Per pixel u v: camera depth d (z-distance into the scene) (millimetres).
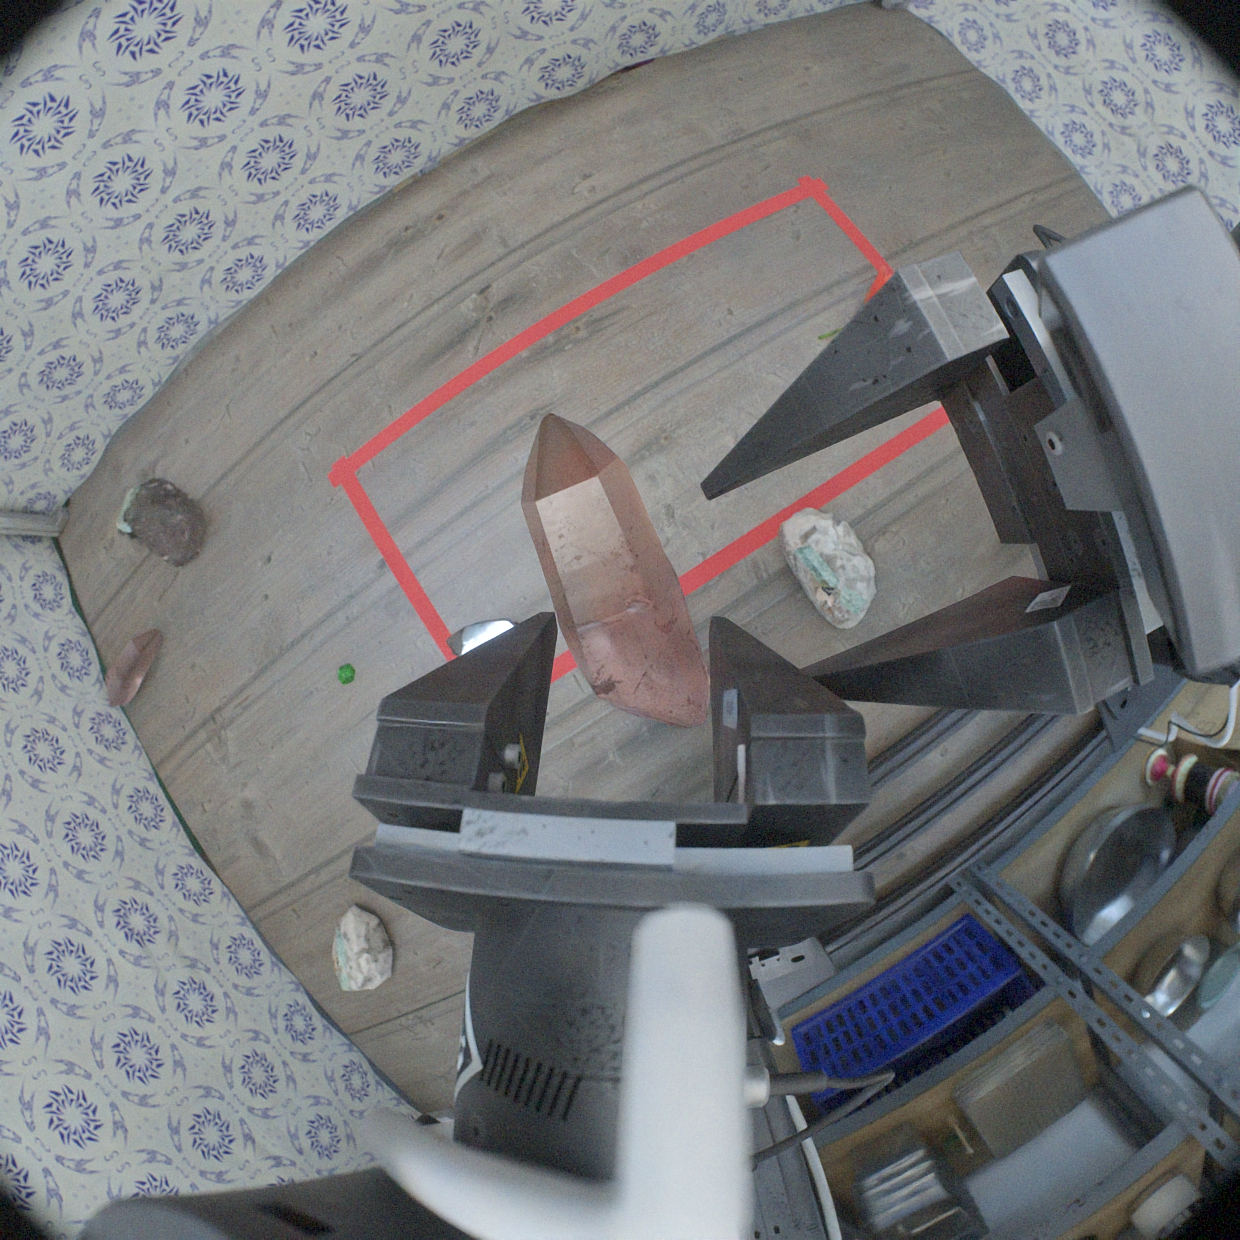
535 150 487
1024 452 131
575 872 100
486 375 505
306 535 522
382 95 368
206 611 532
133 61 182
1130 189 395
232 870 550
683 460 502
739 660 156
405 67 348
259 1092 404
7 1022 218
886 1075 107
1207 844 699
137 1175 221
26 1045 221
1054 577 142
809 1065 1025
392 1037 553
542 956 97
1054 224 460
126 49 168
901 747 493
